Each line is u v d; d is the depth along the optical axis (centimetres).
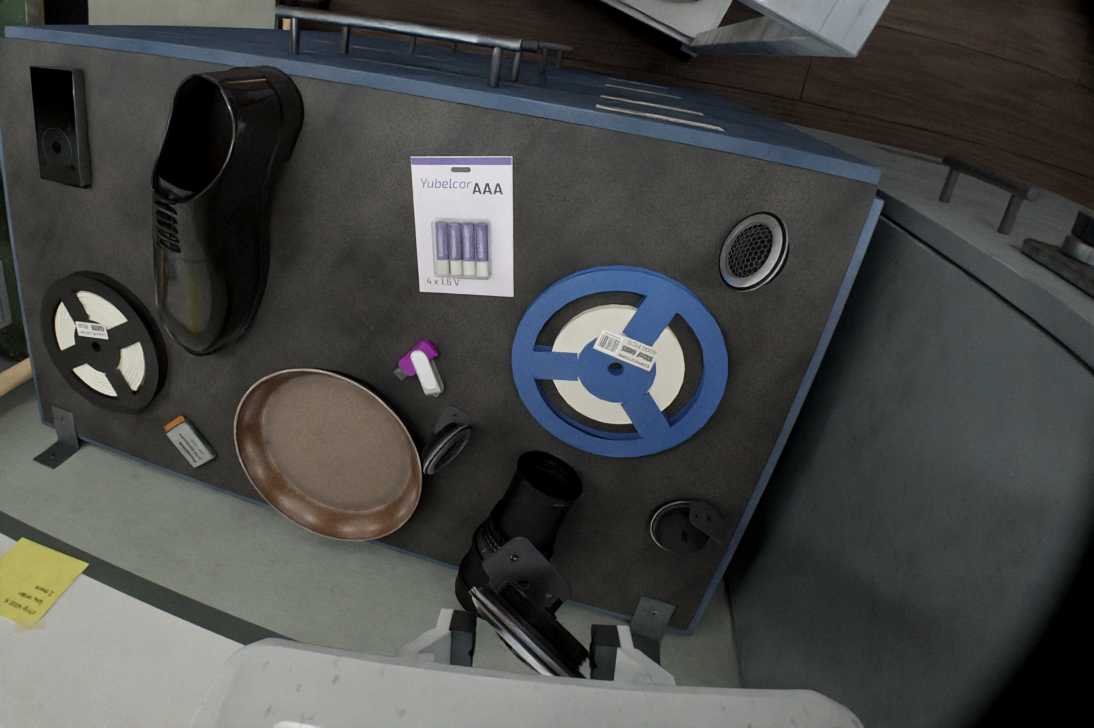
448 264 50.9
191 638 54.0
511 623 21.0
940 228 42.0
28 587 54.8
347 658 18.8
